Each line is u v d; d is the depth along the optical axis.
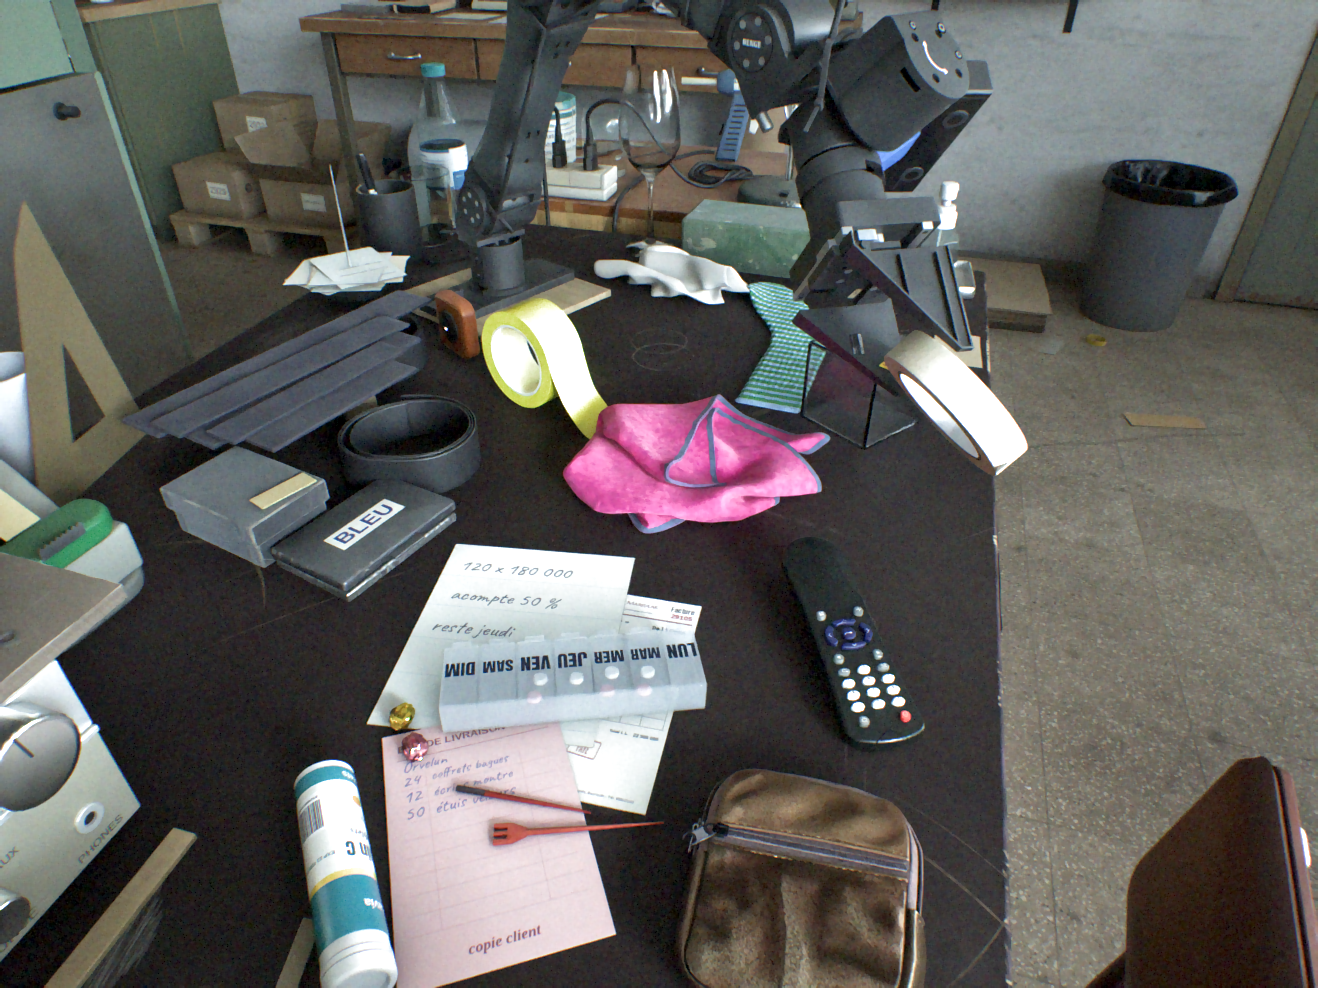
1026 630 1.633
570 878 0.418
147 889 0.409
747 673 0.531
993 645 0.551
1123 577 1.760
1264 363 2.575
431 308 0.951
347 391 0.727
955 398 0.520
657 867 0.424
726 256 1.084
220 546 0.629
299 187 3.131
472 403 0.811
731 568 0.613
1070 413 2.319
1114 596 1.712
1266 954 0.375
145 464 0.723
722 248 1.080
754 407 0.805
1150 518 1.928
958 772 0.471
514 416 0.791
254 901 0.409
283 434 0.669
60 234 1.633
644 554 0.626
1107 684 1.520
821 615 0.537
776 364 0.868
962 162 2.983
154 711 0.504
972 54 2.793
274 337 0.931
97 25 2.984
